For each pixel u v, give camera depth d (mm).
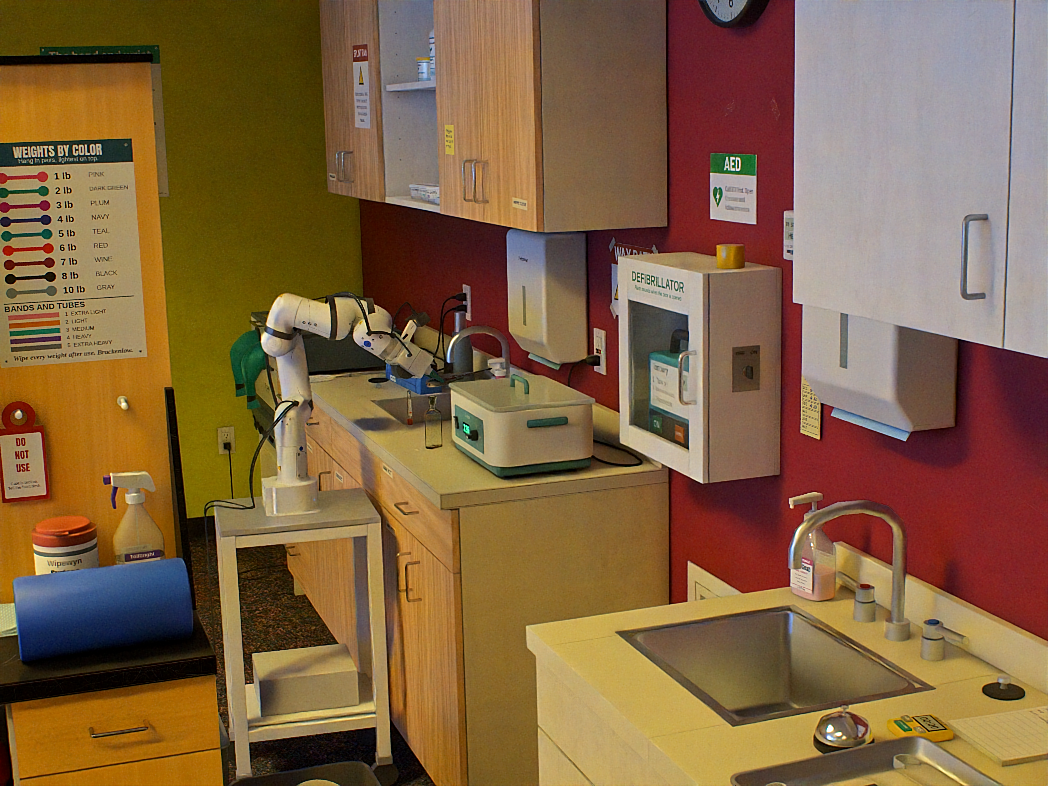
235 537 3629
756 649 2590
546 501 3363
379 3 4420
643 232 3486
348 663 3870
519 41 3239
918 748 1991
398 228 5603
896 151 1918
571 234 3806
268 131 5988
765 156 2904
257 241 6050
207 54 5852
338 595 4570
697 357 2876
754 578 3105
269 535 3649
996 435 2293
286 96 5988
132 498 2850
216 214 5974
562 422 3362
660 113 3293
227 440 6146
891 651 2393
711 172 3124
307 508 3763
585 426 3399
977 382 2327
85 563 2798
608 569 3448
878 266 1982
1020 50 1667
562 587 3415
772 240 2908
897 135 1912
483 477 3408
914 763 1948
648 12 3241
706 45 3098
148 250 2869
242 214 6010
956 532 2414
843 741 1999
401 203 4371
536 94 3187
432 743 3627
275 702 3784
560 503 3376
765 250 2938
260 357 5543
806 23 2098
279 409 3735
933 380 2353
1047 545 2198
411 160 4538
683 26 3191
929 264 1871
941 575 2464
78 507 2909
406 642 3788
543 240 3776
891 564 2606
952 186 1811
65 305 2833
